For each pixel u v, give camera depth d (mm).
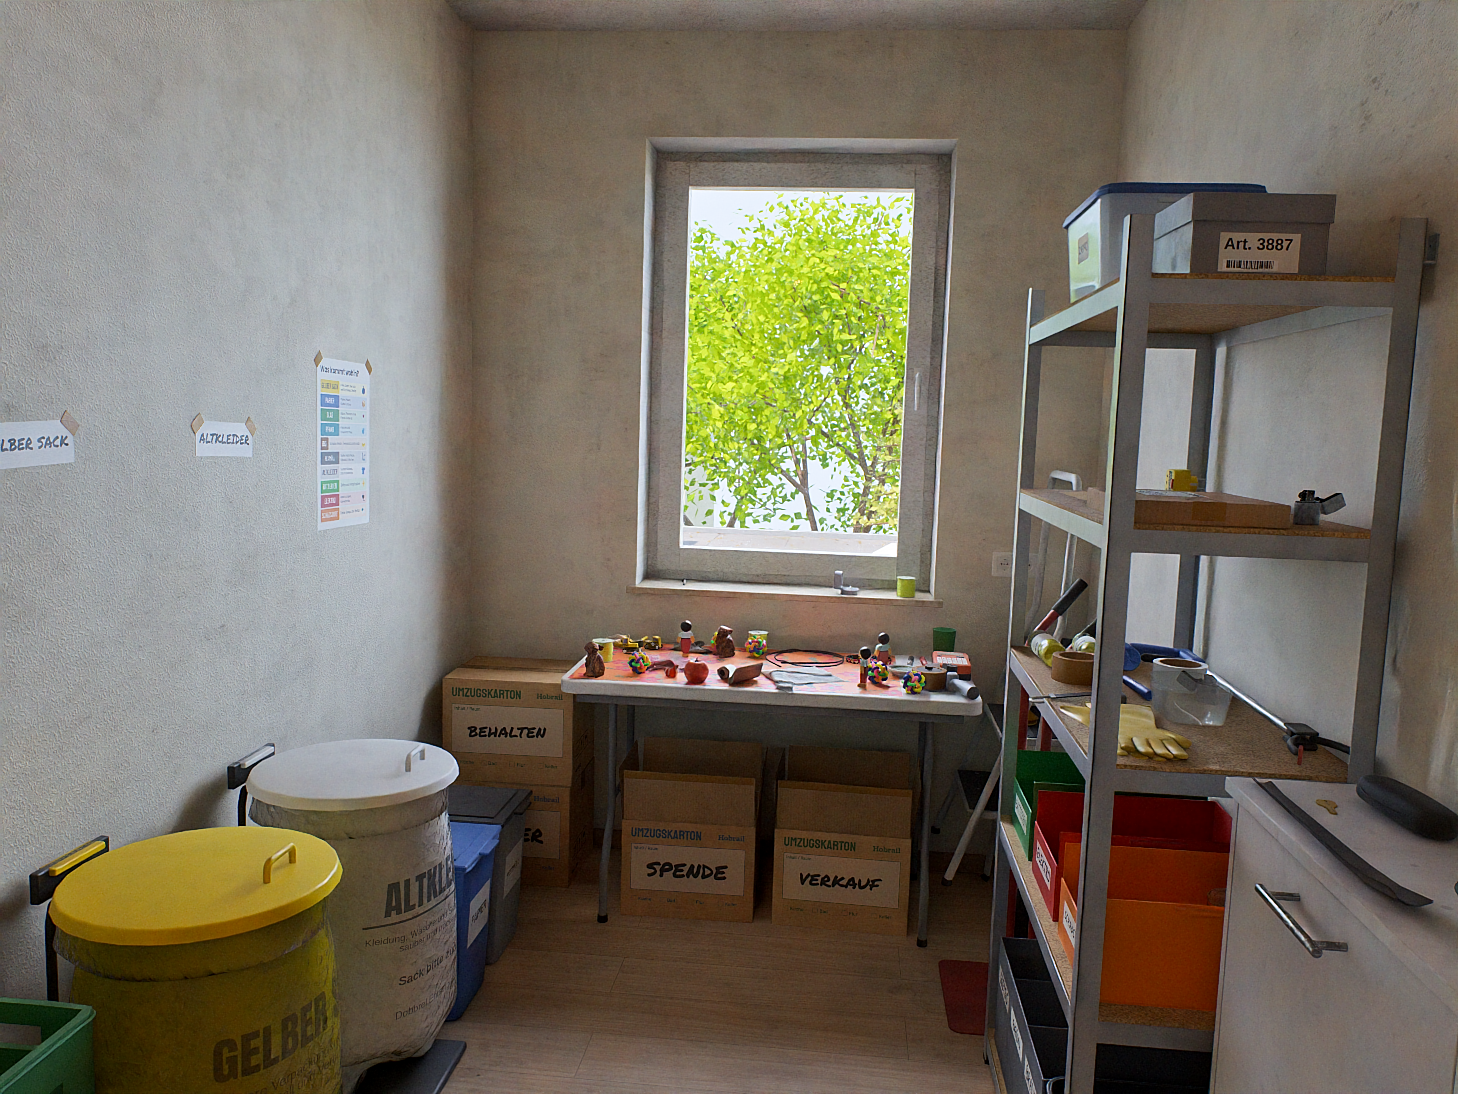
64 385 1824
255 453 2421
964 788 3433
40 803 1810
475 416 3795
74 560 1865
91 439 1895
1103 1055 2200
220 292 2261
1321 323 1868
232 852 1844
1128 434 1615
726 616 3782
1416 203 1618
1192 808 2225
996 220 3555
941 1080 2567
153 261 2041
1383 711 1651
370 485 3013
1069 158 3513
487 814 2994
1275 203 1604
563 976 2987
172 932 1597
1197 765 1674
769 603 3762
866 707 3112
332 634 2825
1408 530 1600
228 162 2270
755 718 3810
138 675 2049
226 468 2310
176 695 2170
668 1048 2662
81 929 1608
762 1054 2649
